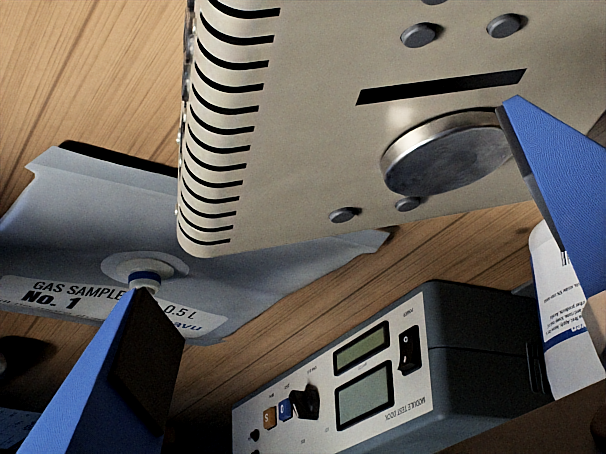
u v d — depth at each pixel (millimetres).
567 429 88
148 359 190
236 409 719
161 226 430
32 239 439
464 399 498
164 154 396
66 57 334
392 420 527
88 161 387
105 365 178
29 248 454
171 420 771
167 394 190
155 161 401
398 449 548
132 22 318
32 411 739
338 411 579
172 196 415
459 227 469
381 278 522
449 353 506
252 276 484
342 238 457
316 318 572
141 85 351
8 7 307
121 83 350
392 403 528
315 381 615
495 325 529
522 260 508
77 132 378
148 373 187
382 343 547
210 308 522
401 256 497
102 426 167
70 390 174
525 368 526
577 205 134
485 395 505
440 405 493
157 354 194
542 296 449
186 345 608
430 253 495
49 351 612
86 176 395
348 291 536
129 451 171
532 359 531
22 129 374
